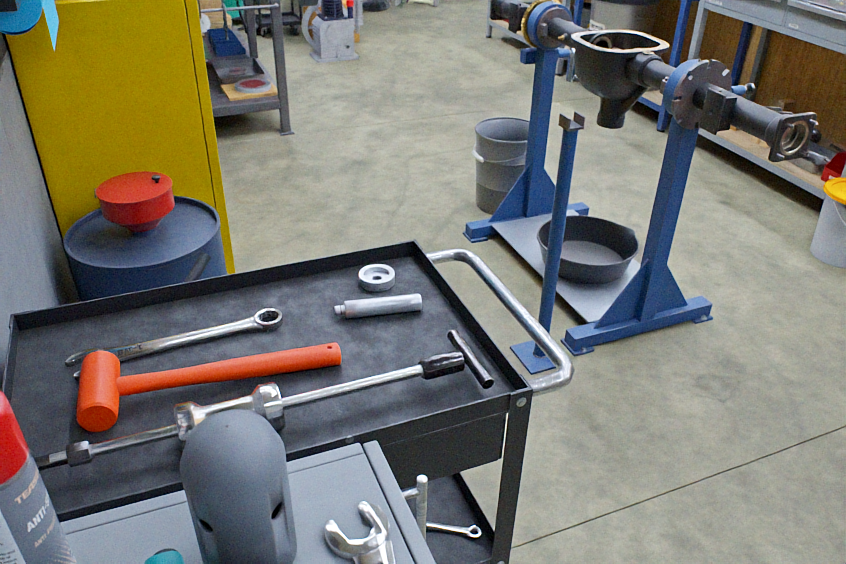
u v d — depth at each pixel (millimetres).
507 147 2993
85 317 1134
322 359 1027
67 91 1784
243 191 3355
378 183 3454
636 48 2384
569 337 2373
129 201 1680
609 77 2224
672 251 2958
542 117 2805
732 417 2128
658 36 4723
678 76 1969
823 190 3147
